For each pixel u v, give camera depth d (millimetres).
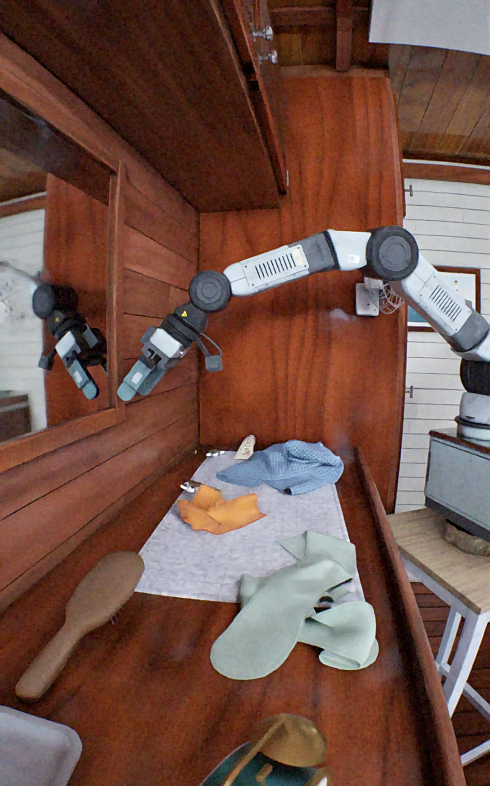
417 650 326
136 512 732
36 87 411
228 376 1216
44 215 468
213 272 649
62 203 503
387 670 334
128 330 763
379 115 1016
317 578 491
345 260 650
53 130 453
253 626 413
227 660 359
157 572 522
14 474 455
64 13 312
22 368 455
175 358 704
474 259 1577
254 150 740
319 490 842
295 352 1167
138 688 316
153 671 341
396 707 284
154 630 405
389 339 1108
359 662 337
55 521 538
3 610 406
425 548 776
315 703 300
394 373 1118
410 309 1659
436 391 1691
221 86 511
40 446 479
